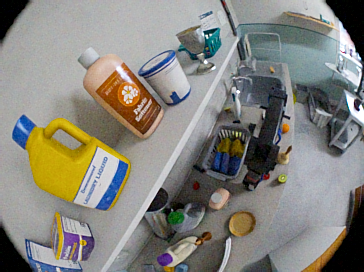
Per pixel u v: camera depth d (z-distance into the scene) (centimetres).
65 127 17.0
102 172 21.4
